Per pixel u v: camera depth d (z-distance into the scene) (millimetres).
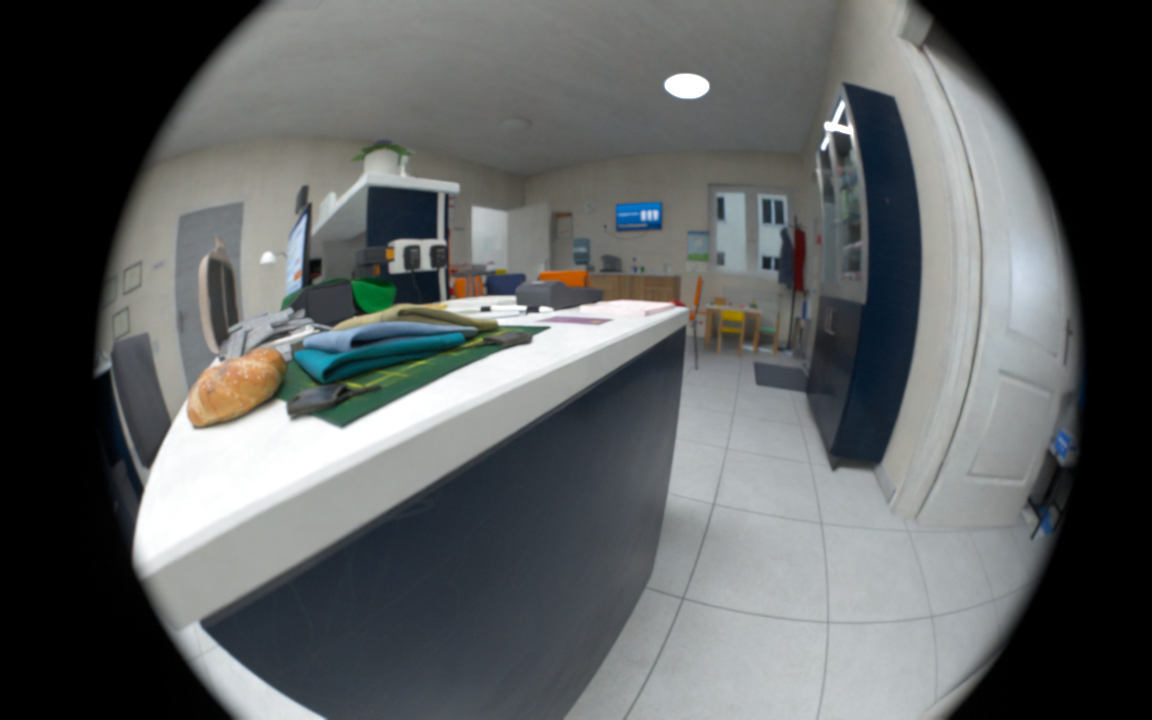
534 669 221
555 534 224
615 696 416
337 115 1576
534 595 206
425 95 1855
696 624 591
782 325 3756
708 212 3805
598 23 1186
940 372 606
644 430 396
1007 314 302
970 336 463
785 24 759
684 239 4092
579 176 4524
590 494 272
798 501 994
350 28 568
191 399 69
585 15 1092
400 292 718
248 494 51
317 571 66
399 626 96
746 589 670
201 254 995
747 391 2176
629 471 367
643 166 4007
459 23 989
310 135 1654
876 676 230
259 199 1454
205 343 1251
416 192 678
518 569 183
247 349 167
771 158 3100
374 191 567
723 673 435
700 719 327
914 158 544
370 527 91
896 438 907
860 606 473
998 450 371
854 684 251
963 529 471
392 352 179
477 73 1710
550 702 276
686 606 651
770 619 552
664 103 2382
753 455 1352
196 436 65
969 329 461
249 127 823
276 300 1992
